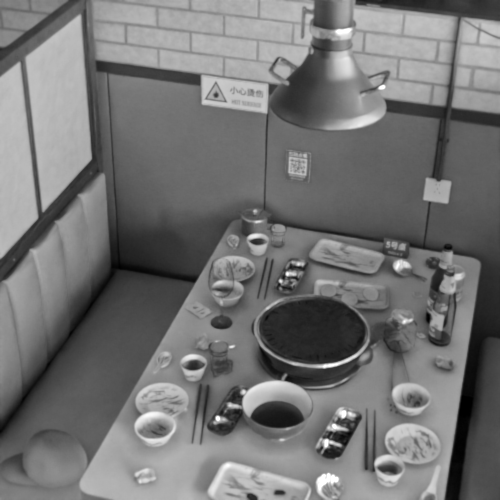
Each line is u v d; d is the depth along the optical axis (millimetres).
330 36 2384
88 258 3612
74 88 3386
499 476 2992
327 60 2420
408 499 2523
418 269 3409
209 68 3411
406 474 2596
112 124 3642
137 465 2602
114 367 3385
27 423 3147
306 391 2863
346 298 3240
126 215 3844
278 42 3293
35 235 3241
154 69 3468
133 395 2833
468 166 3335
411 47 3172
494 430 3166
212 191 3675
